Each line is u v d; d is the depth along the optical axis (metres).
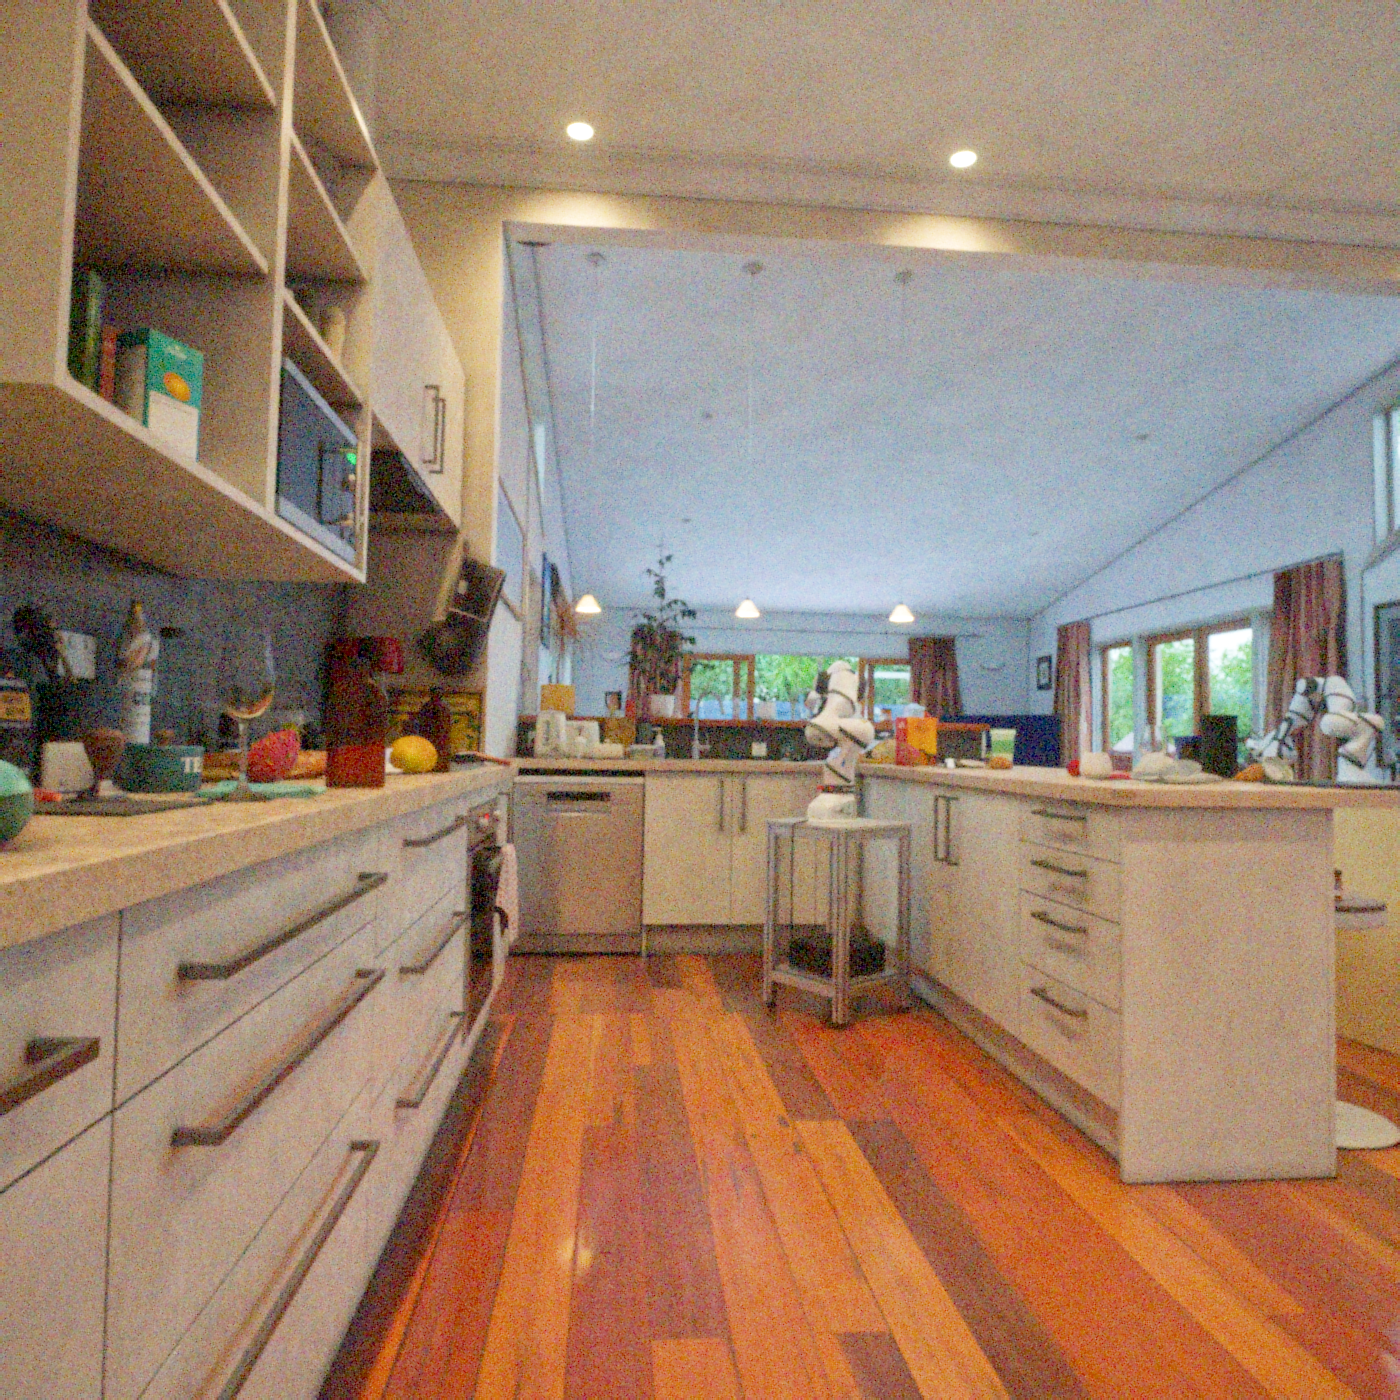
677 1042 3.135
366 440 2.136
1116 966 2.210
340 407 2.134
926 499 8.309
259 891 1.003
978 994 3.033
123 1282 0.730
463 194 3.479
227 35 1.390
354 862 1.374
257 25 1.559
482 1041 3.107
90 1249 0.682
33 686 1.566
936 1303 1.679
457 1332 1.572
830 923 3.826
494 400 3.454
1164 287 5.467
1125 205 3.652
